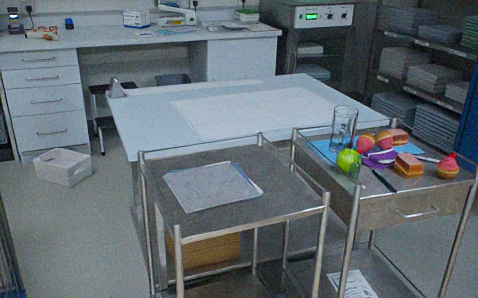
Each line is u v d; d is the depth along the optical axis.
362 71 4.575
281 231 2.208
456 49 2.902
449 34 3.031
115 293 2.112
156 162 1.460
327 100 2.053
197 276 1.920
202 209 1.204
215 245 1.939
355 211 1.287
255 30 3.403
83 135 3.301
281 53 3.636
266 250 2.070
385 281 1.833
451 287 2.178
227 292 1.764
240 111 1.906
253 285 1.802
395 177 1.388
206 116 1.846
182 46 3.824
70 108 3.184
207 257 1.953
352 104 2.010
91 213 2.725
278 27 3.622
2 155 3.316
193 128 1.726
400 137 1.582
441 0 3.497
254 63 3.535
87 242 2.464
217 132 1.693
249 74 3.560
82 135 3.298
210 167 1.423
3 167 3.256
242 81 2.314
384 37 4.185
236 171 1.401
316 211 1.227
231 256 1.999
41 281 2.179
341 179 1.372
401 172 1.409
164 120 1.801
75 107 3.193
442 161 1.383
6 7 3.283
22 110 3.076
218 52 3.391
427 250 2.439
